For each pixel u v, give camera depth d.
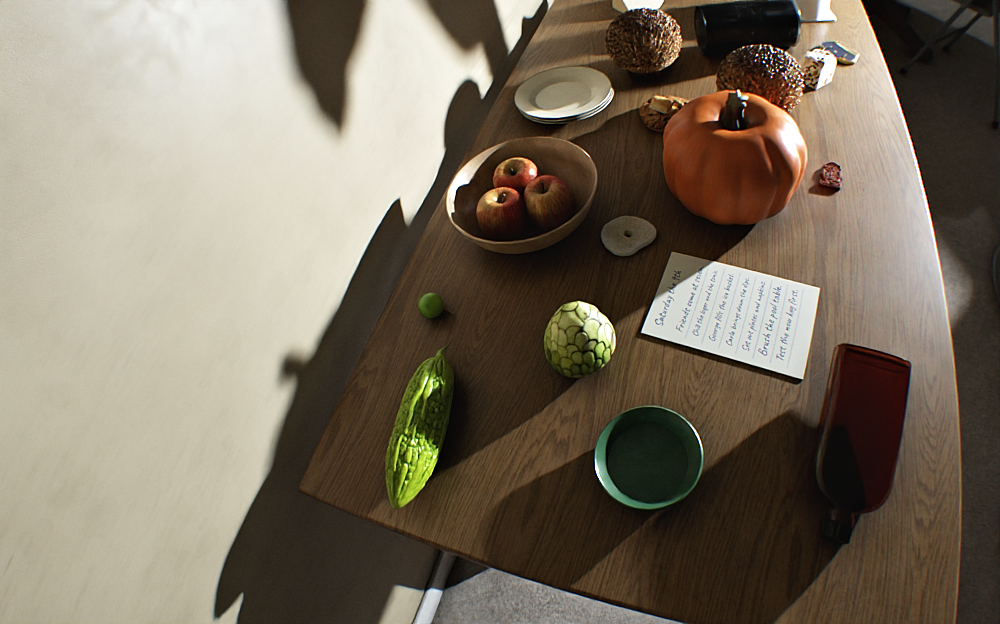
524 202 0.736
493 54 1.072
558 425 0.605
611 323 0.661
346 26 0.654
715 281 0.648
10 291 0.335
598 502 0.541
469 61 0.983
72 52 0.342
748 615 0.430
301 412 0.706
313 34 0.603
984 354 1.098
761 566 0.452
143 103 0.420
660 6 1.094
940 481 0.428
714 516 0.495
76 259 0.389
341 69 0.665
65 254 0.378
